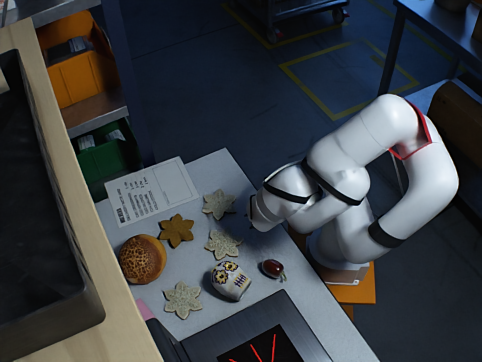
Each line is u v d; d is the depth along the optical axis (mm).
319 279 938
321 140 746
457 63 2317
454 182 651
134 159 1265
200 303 902
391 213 708
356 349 835
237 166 1140
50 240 380
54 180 384
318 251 995
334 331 862
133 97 988
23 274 357
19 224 390
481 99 1953
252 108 2586
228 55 2920
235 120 2526
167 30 3141
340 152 712
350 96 2647
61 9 750
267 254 980
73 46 970
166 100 2647
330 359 786
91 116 980
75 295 283
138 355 319
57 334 310
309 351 797
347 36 3062
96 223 396
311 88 2695
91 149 1153
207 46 2993
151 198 1079
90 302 300
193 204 1068
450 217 2084
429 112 2117
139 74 2817
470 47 1524
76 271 360
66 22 1106
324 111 2563
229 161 1151
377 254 767
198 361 789
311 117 2533
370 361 818
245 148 2391
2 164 438
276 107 2589
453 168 661
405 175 2257
